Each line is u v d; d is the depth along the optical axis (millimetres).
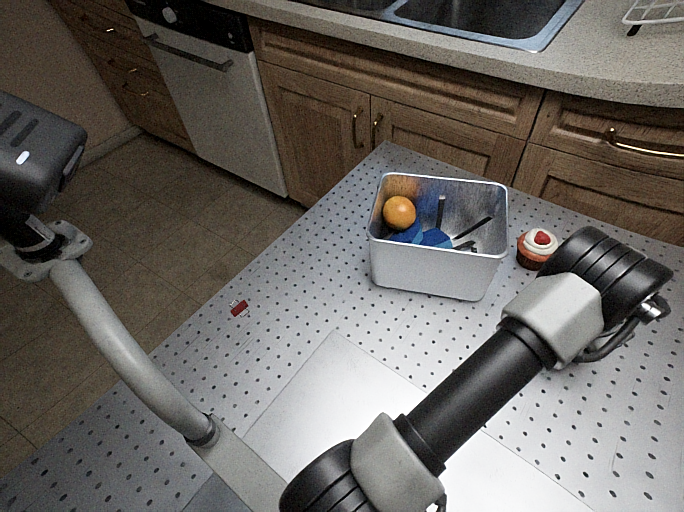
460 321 697
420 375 639
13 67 1876
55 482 585
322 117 1322
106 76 2061
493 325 688
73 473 586
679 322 678
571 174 952
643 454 562
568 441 572
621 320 280
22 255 393
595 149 883
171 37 1480
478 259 613
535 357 275
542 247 710
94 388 1392
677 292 713
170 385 360
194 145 1968
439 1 1229
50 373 1440
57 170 306
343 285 759
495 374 274
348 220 869
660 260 756
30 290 1679
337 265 791
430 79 1004
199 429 402
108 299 1627
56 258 392
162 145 2295
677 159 823
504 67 852
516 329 282
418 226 756
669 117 784
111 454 594
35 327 1565
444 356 657
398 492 252
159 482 566
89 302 358
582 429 578
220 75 1460
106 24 1728
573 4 965
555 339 268
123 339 343
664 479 548
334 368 642
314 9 1079
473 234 803
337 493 261
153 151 2263
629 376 623
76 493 571
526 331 278
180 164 2173
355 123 1200
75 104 2068
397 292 742
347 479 268
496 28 1257
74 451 603
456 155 1112
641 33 849
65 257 394
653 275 266
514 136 970
